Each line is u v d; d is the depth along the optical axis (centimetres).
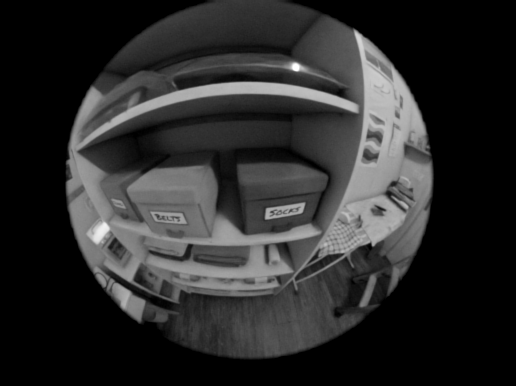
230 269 46.3
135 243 38.4
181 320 44.4
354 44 7.0
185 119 44.0
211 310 61.0
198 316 52.9
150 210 22.8
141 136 45.9
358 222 49.1
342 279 74.2
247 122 48.6
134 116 12.9
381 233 38.1
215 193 38.5
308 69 14.2
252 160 33.4
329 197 27.0
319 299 63.1
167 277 53.8
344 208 64.6
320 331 31.7
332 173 25.7
